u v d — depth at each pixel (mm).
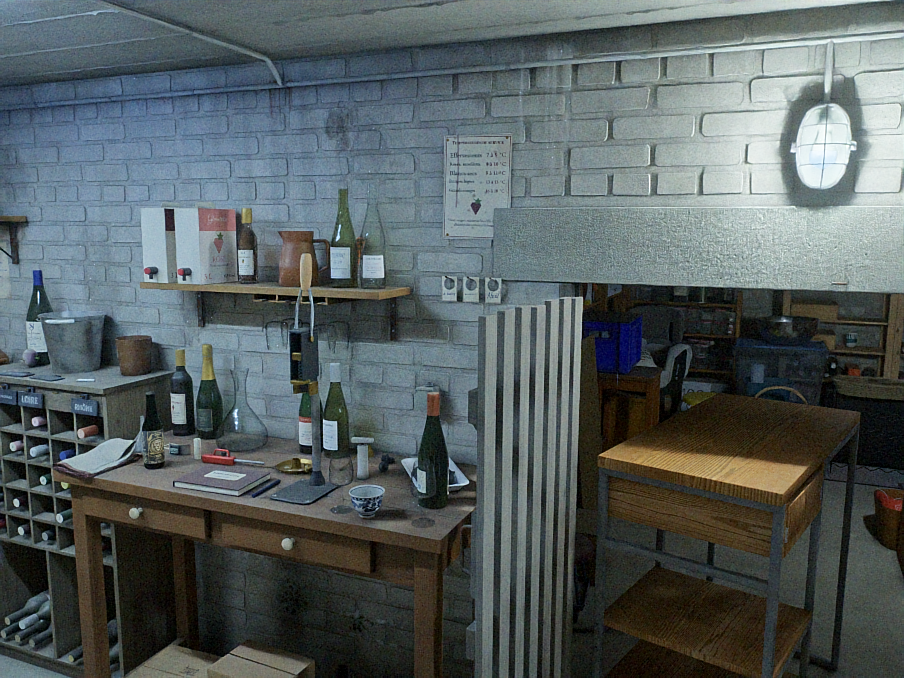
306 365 1970
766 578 3484
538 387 1819
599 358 4401
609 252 2041
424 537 1748
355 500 1834
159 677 2397
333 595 2575
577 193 2059
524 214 2120
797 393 4853
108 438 2439
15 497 2717
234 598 2754
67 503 2627
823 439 2277
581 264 2075
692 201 1949
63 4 1785
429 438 1902
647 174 1981
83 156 2749
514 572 1791
